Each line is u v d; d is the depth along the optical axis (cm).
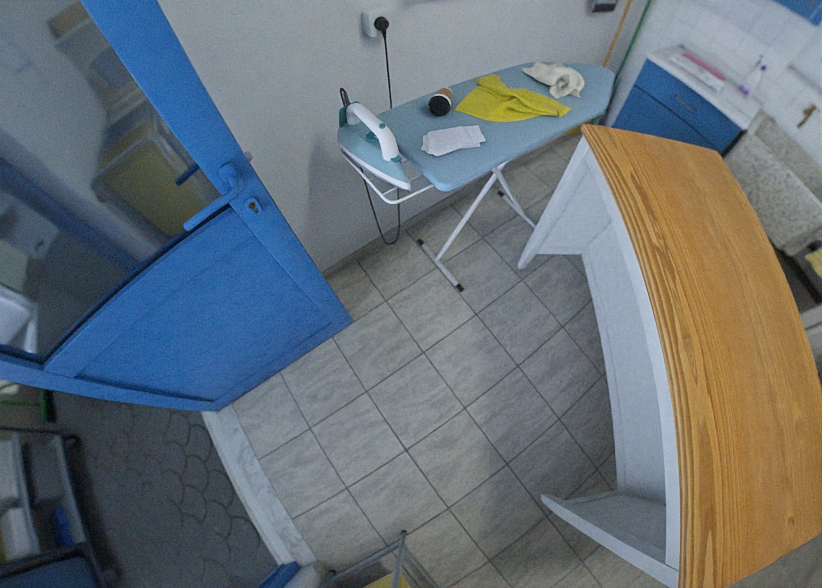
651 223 59.7
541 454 119.5
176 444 127.3
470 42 88.1
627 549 50.0
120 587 90.3
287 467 123.2
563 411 126.1
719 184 64.9
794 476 32.1
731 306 49.9
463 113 80.3
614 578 90.2
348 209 128.5
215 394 120.0
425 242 165.4
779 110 83.3
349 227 139.1
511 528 107.4
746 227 58.3
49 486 89.5
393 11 66.0
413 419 130.0
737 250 55.6
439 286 154.7
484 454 121.8
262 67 61.0
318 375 140.1
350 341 146.0
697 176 66.1
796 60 64.9
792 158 85.5
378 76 83.1
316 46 64.4
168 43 27.2
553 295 149.0
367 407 133.2
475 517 110.9
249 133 74.1
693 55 104.7
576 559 97.5
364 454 124.8
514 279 153.8
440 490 116.8
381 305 152.4
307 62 66.9
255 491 118.5
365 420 130.9
